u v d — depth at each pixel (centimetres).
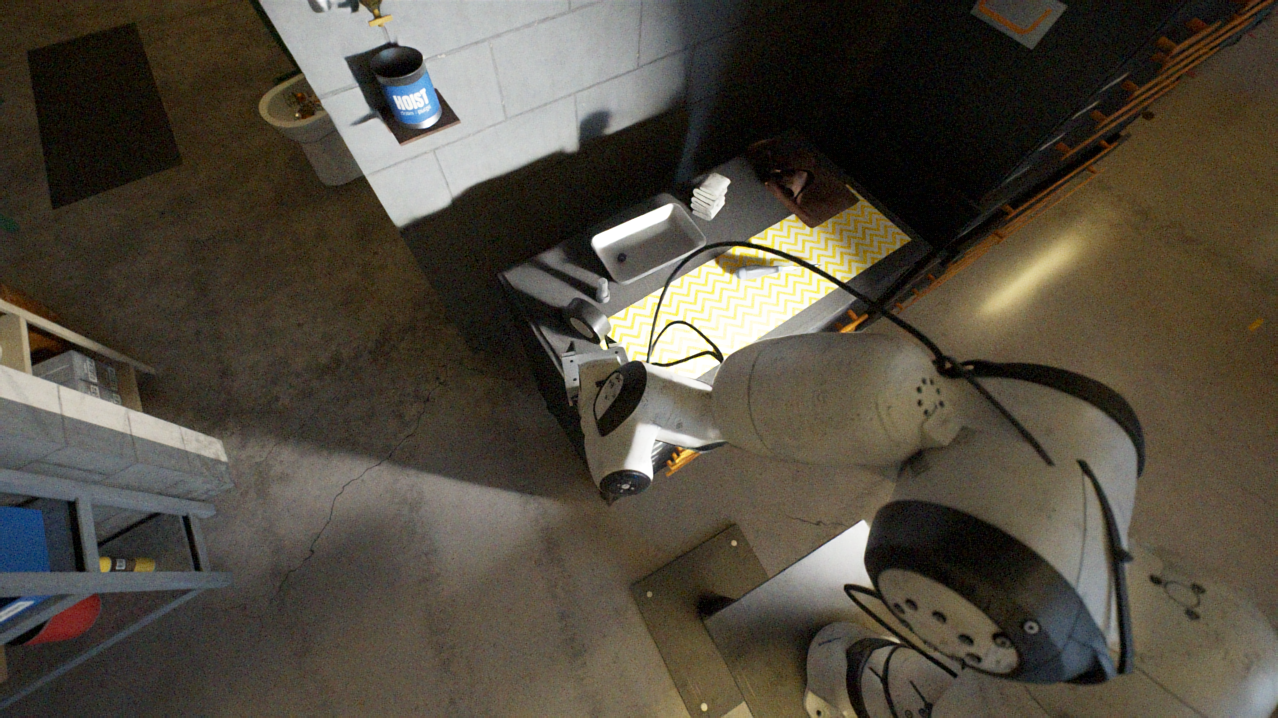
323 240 225.3
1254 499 179.4
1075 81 89.8
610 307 103.0
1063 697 29.3
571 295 104.2
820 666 70.5
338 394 190.3
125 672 147.3
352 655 150.6
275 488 173.2
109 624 142.9
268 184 240.6
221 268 216.7
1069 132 109.7
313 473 176.0
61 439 118.8
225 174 243.1
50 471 122.5
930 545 25.1
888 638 74.4
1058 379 30.8
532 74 112.6
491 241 150.1
